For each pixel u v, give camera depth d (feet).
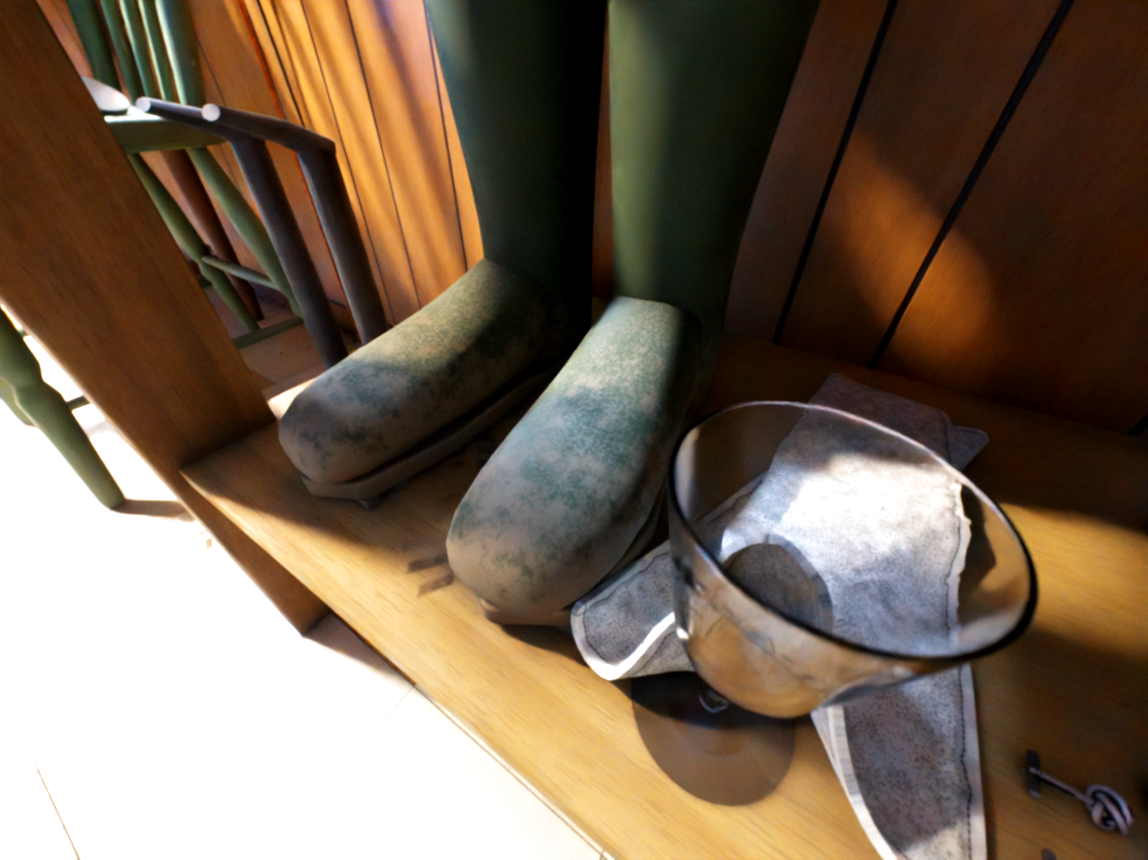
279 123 1.371
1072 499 1.018
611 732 0.643
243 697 1.427
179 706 1.406
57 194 0.760
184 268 0.934
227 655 1.529
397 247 2.600
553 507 0.684
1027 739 0.645
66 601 1.680
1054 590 0.835
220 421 1.097
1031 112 1.039
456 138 1.959
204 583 1.743
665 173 0.768
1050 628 0.777
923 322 1.370
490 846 1.158
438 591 0.815
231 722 1.373
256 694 1.434
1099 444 1.175
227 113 1.262
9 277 0.749
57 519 1.984
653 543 0.905
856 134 1.223
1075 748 0.638
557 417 0.810
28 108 0.707
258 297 3.974
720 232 0.854
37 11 0.684
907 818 0.559
